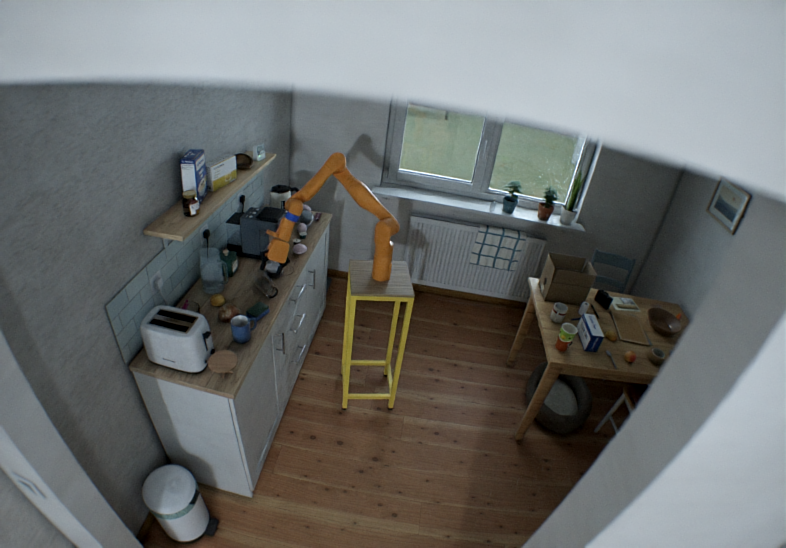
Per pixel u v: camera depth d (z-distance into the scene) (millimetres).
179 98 1573
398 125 3085
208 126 1875
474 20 234
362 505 2038
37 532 975
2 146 788
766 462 438
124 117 1261
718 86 228
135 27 251
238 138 2239
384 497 2094
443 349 3146
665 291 2943
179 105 1586
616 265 3007
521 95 256
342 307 3408
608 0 215
